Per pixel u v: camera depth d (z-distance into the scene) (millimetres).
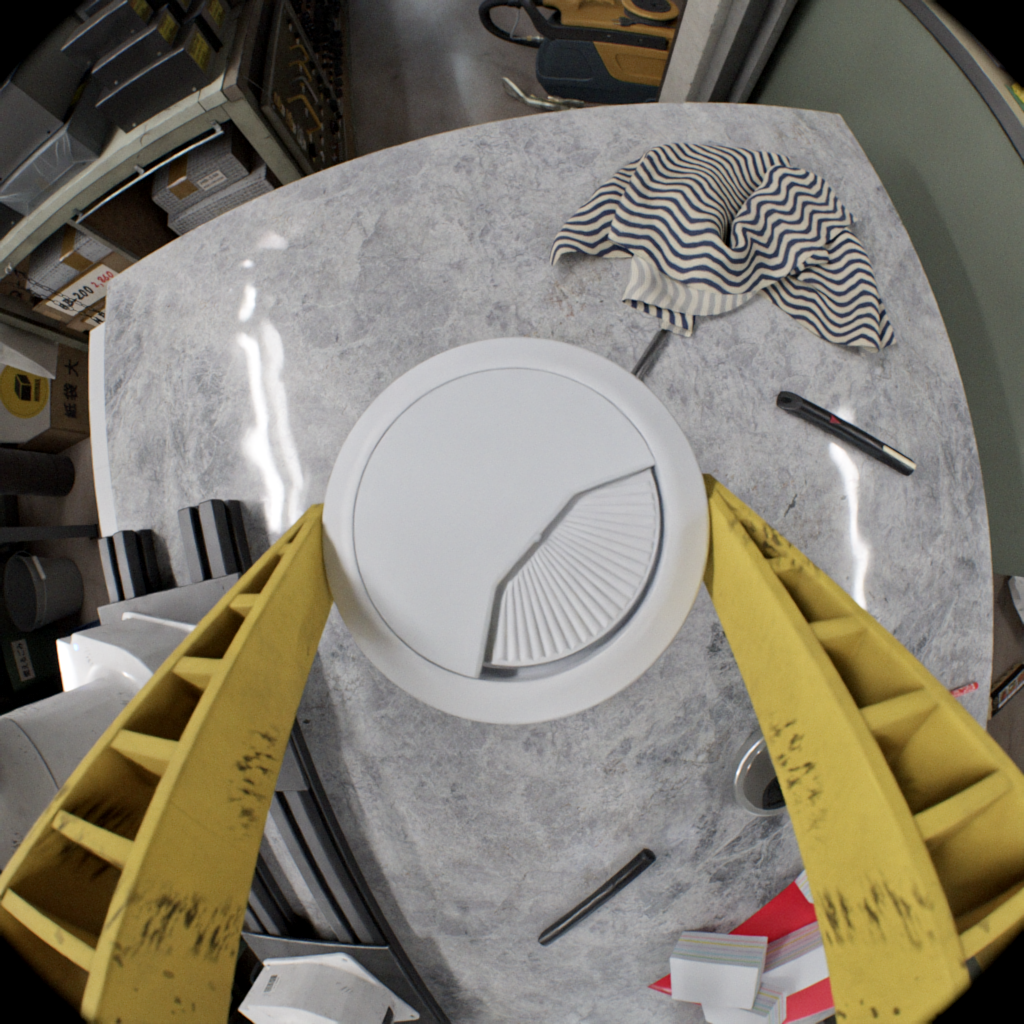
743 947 295
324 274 361
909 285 336
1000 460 490
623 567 82
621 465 84
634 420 85
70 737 171
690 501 82
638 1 751
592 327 351
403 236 358
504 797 354
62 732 168
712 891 345
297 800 321
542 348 90
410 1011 307
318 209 362
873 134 512
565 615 82
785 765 53
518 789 354
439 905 357
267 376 363
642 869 332
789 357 344
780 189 321
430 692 82
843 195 339
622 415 85
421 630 83
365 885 354
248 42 439
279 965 309
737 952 292
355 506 89
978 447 537
